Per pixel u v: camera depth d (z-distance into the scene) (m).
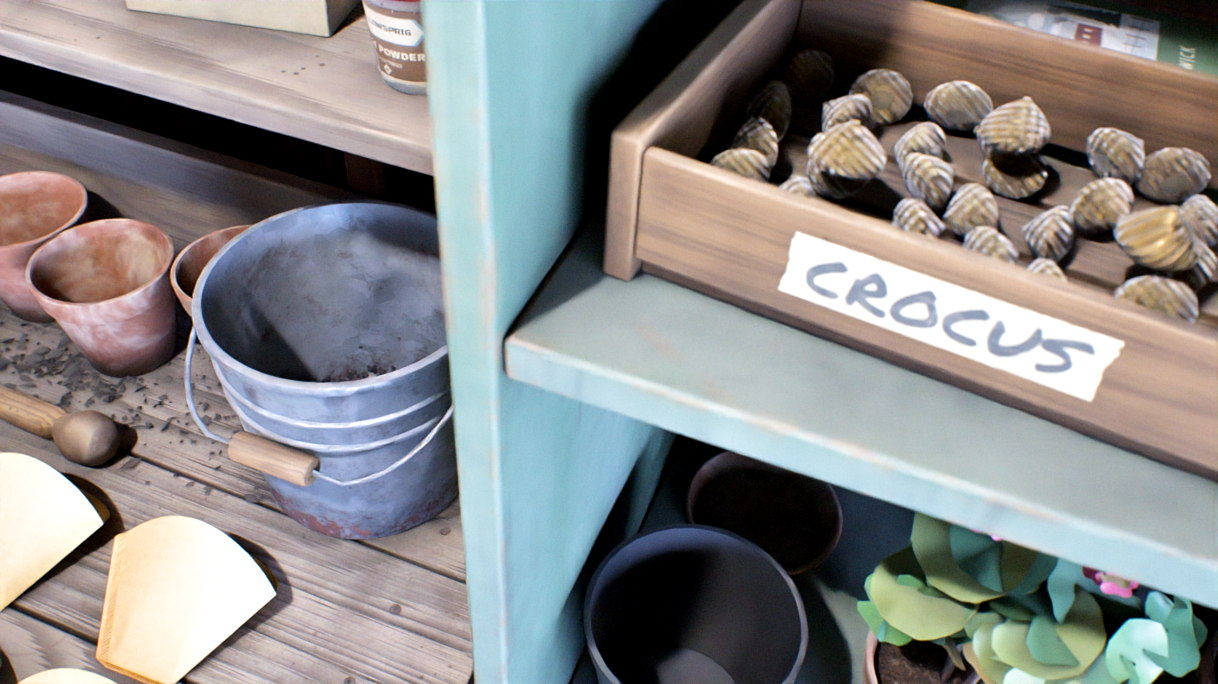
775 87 0.410
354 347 0.839
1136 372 0.289
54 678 0.613
